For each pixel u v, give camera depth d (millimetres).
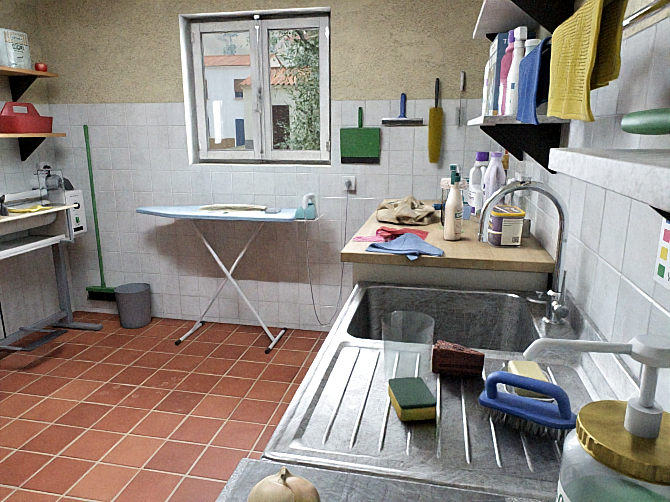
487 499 642
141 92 3337
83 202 3361
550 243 1574
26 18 3287
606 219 1060
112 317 3732
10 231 2898
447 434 809
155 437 2279
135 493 1925
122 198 3555
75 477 2013
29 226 3025
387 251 1583
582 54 695
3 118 2971
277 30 3164
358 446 778
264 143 3325
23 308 3380
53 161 3575
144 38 3246
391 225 2038
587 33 674
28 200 3135
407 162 3079
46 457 2136
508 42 1682
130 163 3479
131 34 3257
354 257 1594
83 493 1924
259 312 3541
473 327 1525
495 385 842
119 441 2250
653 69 858
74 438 2268
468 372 995
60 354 3118
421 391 876
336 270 3344
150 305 3612
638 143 908
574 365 1037
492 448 773
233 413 2466
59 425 2368
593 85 733
